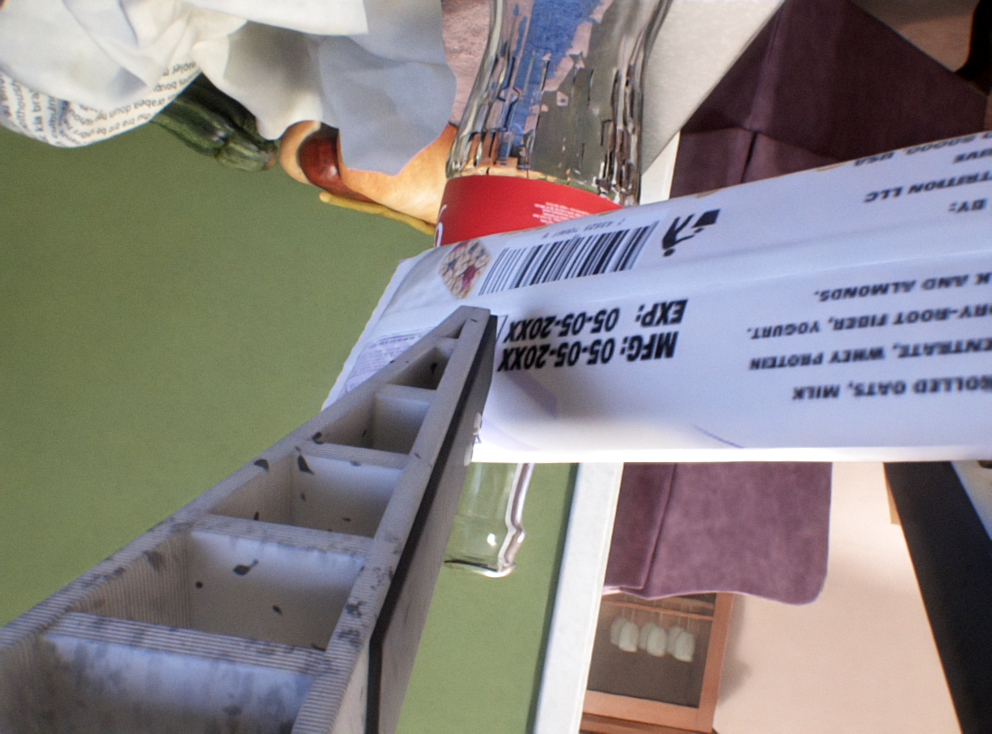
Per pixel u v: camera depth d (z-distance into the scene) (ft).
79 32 1.060
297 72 1.331
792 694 13.512
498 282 0.528
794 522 5.761
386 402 0.378
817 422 0.369
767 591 5.680
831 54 6.144
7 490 1.957
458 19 1.248
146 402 1.983
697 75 1.326
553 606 2.017
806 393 0.373
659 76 1.351
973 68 7.136
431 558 0.337
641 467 5.548
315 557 0.290
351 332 2.017
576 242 0.509
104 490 1.969
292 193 2.023
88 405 1.975
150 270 1.996
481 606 2.007
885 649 13.628
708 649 12.280
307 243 2.020
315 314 2.014
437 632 1.999
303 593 0.297
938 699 13.643
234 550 0.293
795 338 0.385
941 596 0.359
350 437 0.368
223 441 1.989
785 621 13.555
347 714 0.245
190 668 0.248
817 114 6.093
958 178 0.382
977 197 0.370
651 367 0.427
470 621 2.004
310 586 0.295
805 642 13.559
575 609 1.993
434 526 0.333
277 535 0.293
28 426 1.966
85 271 1.988
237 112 1.675
